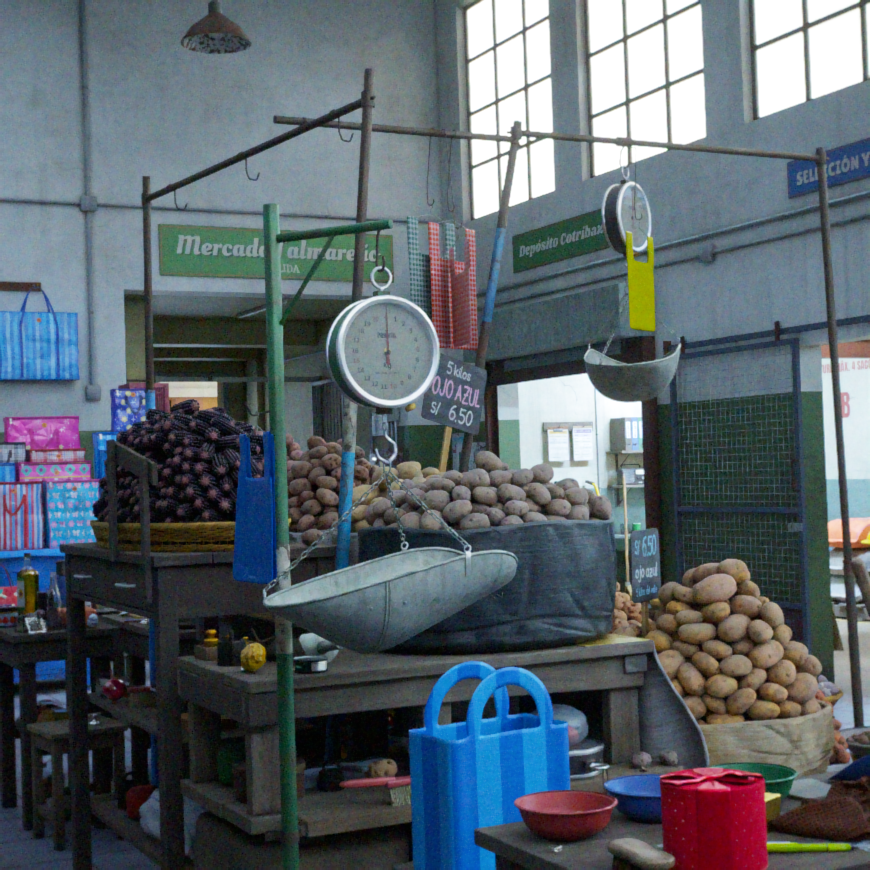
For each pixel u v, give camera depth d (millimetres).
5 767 6378
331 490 4969
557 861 2251
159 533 4205
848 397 14155
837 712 8078
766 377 9142
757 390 9221
